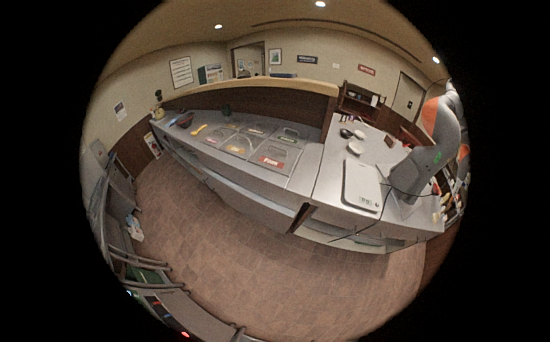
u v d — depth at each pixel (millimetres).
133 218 579
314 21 877
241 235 919
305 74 2122
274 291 532
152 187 1165
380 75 1212
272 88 578
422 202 204
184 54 1248
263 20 1000
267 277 637
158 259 469
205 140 535
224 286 519
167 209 978
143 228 651
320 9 445
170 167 1509
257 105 703
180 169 1485
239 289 522
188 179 1356
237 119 701
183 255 644
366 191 302
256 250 823
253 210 676
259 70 4062
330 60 1619
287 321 257
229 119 716
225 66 2564
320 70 1899
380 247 579
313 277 612
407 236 210
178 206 1044
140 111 1012
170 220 887
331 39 1221
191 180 1348
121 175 650
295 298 467
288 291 529
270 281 608
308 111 586
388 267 416
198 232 874
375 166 408
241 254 784
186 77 1702
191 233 848
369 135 620
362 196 291
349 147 502
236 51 2523
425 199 211
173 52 961
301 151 472
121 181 589
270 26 1309
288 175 378
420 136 1099
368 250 605
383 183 337
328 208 315
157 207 955
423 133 973
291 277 634
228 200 861
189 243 763
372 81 1431
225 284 537
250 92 652
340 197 315
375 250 577
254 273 660
